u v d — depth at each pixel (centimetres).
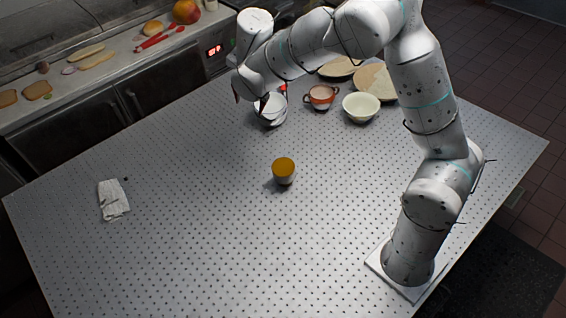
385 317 97.3
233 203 125.0
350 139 142.0
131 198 129.4
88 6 180.1
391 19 57.9
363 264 108.4
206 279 107.4
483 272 180.4
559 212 201.1
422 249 87.1
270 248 112.9
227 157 139.3
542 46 308.5
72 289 107.3
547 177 217.2
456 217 71.3
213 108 159.1
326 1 294.7
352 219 118.1
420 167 79.0
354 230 115.4
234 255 112.0
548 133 241.0
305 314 99.1
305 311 100.2
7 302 183.9
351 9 56.5
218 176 133.3
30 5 186.8
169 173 135.6
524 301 169.8
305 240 114.1
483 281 177.1
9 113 142.4
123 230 120.1
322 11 66.6
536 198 207.9
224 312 100.6
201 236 117.1
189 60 182.3
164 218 122.4
